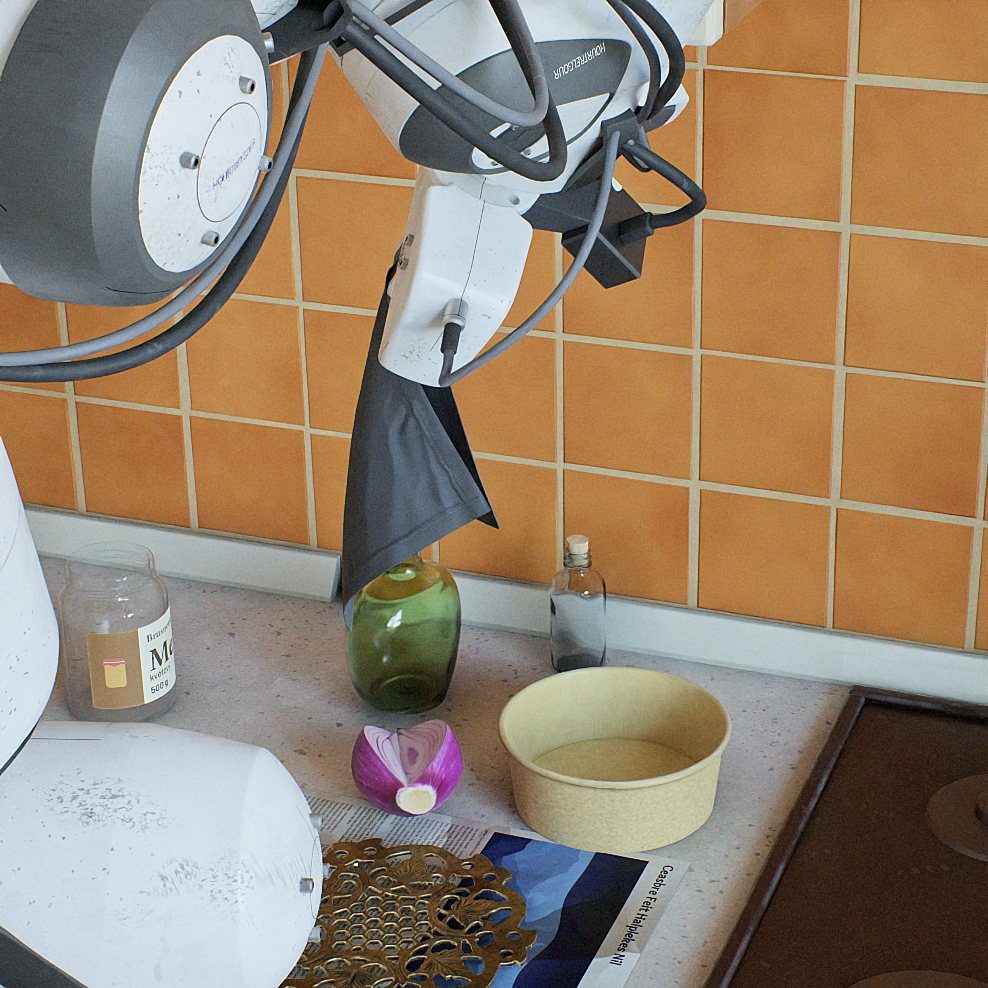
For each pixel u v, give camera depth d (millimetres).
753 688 1742
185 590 1896
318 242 1774
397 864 1551
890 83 1576
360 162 1735
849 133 1600
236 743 902
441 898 1492
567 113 1065
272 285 1802
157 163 659
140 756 877
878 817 1580
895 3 1554
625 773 1630
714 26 1287
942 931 1467
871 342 1652
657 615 1789
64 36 648
